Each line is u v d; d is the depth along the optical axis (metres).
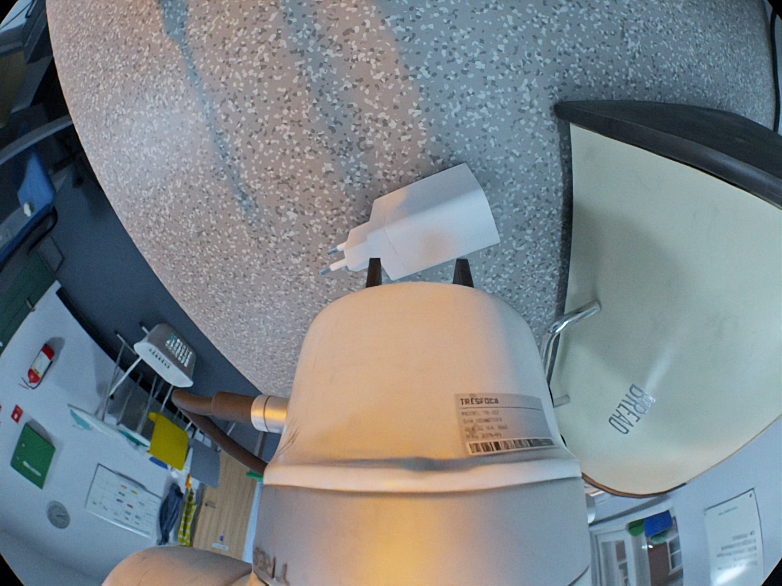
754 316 0.051
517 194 0.157
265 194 0.162
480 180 0.153
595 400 0.177
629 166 0.089
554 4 0.082
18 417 0.740
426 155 0.146
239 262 0.196
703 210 0.061
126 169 0.142
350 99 0.127
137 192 0.155
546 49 0.100
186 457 2.436
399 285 0.080
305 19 0.098
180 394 0.076
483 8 0.091
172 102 0.118
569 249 0.178
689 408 0.096
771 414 0.051
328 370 0.065
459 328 0.067
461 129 0.136
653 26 0.069
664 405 0.113
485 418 0.052
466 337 0.065
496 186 0.155
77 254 1.293
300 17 0.097
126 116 0.117
